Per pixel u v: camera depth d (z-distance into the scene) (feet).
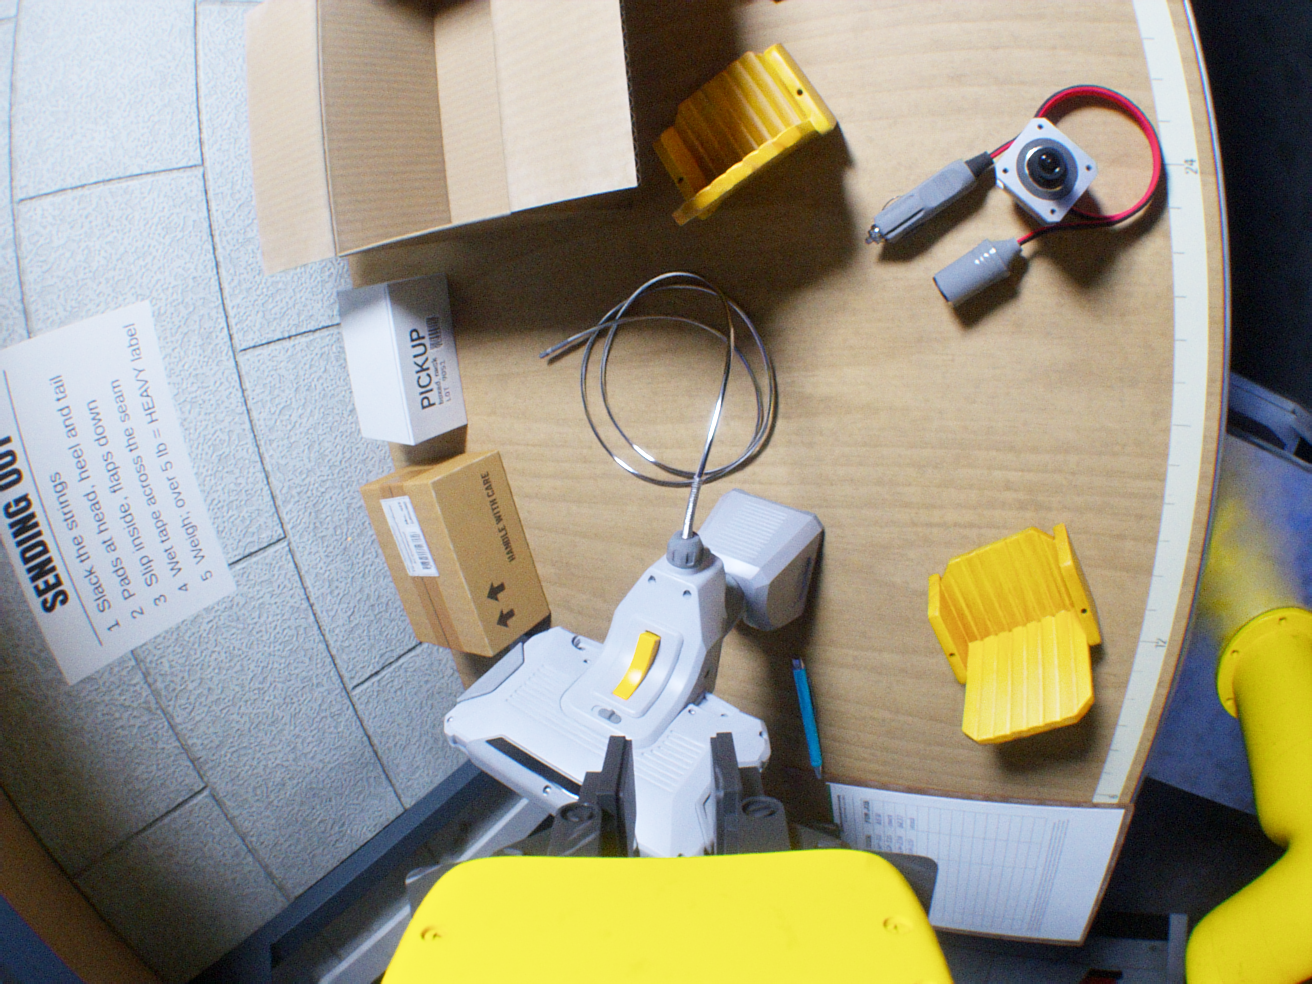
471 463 1.919
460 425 2.024
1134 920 4.143
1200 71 0.725
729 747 0.600
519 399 1.889
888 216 1.109
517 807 2.991
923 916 0.310
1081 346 1.062
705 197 1.067
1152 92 0.798
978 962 4.421
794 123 1.176
